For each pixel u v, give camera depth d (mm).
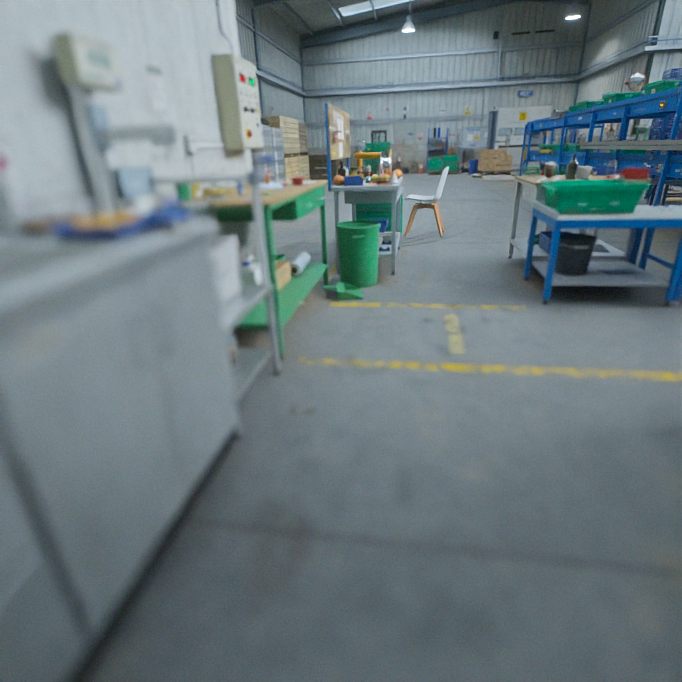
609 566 1227
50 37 1591
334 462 1677
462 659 1019
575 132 17123
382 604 1149
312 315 3179
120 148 1984
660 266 4055
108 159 1774
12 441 741
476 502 1464
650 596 1143
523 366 2341
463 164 17913
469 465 1634
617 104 6997
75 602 904
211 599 1179
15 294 726
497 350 2533
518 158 18750
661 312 2991
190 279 1310
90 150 1714
